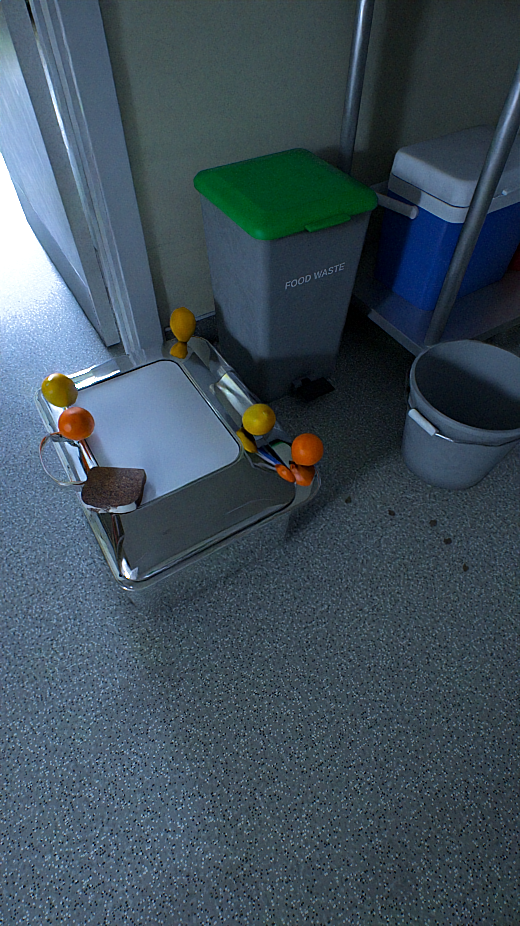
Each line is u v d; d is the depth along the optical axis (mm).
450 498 1143
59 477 1170
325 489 1156
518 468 1200
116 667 904
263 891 714
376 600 988
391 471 1190
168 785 792
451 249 1167
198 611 971
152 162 1046
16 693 875
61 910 699
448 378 1180
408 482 1170
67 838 749
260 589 1000
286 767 809
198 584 946
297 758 817
